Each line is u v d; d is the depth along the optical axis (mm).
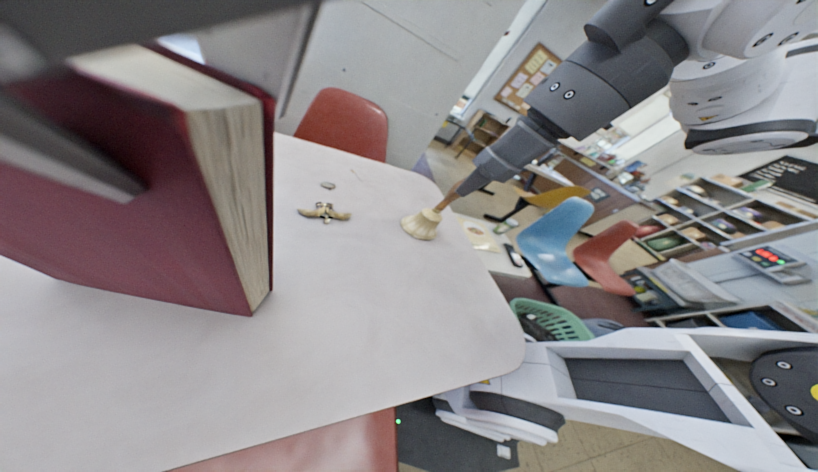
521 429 296
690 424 207
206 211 65
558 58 3134
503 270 912
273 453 312
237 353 170
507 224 1085
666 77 159
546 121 206
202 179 55
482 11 629
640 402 263
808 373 201
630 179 5339
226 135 57
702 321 1955
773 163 3771
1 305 140
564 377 321
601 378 304
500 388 331
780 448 176
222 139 57
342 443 342
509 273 914
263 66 56
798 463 168
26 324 139
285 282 228
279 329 194
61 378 129
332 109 755
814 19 124
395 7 616
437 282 323
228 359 166
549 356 333
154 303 172
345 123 804
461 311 300
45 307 147
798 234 1730
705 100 223
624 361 301
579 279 1143
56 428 117
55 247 102
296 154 428
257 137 70
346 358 199
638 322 1985
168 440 128
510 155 230
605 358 318
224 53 57
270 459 308
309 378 177
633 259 3663
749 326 1606
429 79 774
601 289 2193
